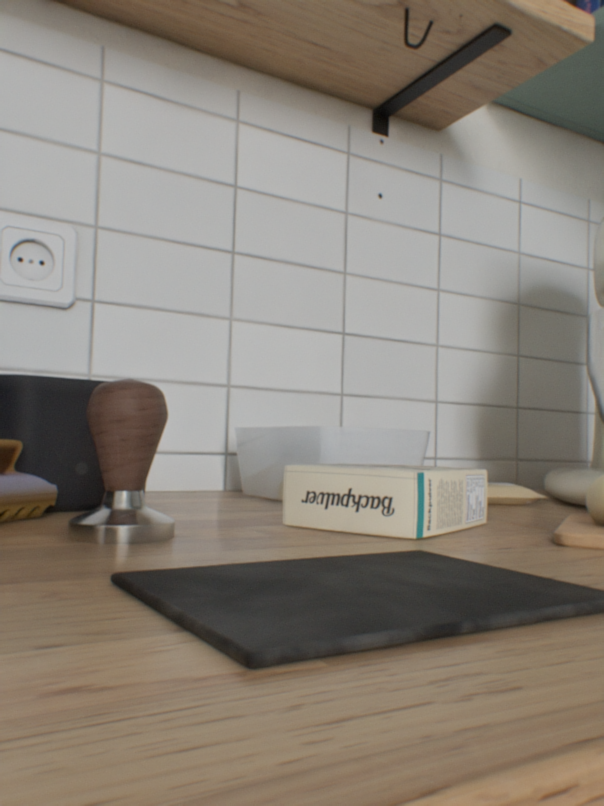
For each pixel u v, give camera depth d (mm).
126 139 708
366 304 853
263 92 800
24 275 652
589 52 860
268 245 786
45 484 437
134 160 711
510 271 982
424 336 898
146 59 730
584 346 1057
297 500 431
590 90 948
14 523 415
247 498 651
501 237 976
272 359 783
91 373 680
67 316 671
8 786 104
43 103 668
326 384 819
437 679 155
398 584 241
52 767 110
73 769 109
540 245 1016
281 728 126
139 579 237
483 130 976
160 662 161
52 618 199
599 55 866
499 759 117
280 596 216
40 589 236
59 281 659
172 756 114
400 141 900
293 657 162
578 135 1079
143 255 712
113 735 122
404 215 889
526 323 995
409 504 388
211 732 124
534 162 1027
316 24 704
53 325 664
